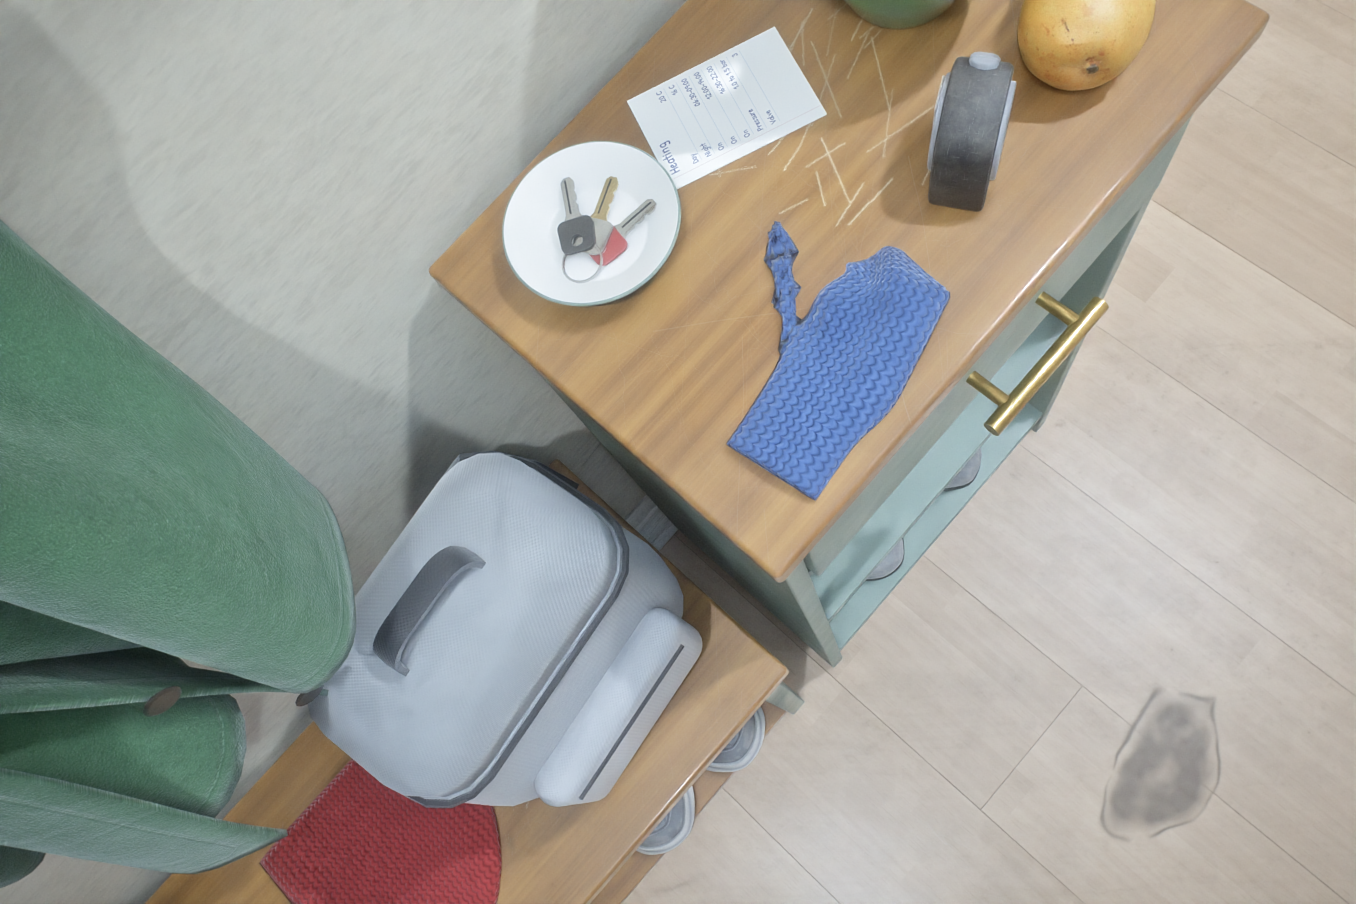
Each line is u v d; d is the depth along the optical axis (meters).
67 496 0.383
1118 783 1.228
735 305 0.616
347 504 0.800
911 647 1.313
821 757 1.293
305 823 0.913
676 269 0.629
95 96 0.447
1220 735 1.225
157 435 0.459
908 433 0.582
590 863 0.872
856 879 1.246
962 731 1.274
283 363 0.644
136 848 0.516
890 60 0.647
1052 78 0.590
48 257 0.478
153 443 0.453
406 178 0.623
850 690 1.310
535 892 0.873
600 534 0.671
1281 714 1.221
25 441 0.389
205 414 0.496
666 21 0.718
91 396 0.442
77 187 0.467
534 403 0.927
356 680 0.643
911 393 0.582
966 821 1.244
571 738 0.752
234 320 0.590
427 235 0.670
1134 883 1.195
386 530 0.871
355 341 0.683
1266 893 1.170
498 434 0.913
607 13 0.666
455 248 0.660
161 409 0.470
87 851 0.497
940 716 1.283
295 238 0.586
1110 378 1.370
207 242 0.541
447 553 0.627
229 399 0.628
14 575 0.365
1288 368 1.335
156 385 0.474
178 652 0.457
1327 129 1.420
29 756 0.440
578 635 0.686
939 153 0.566
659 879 1.283
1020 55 0.632
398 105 0.581
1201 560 1.285
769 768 1.299
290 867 0.905
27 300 0.421
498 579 0.645
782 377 0.590
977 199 0.589
